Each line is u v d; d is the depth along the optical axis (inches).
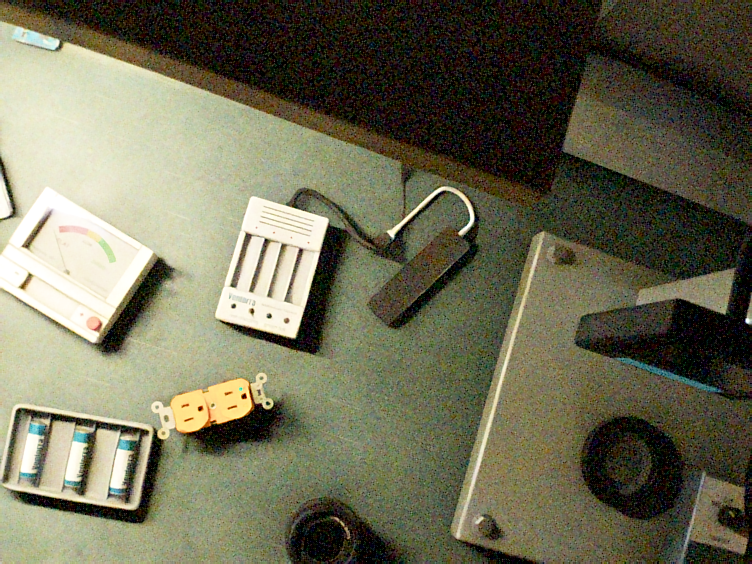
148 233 25.27
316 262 25.05
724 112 21.59
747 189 23.14
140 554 23.87
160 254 25.24
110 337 24.62
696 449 26.19
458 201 27.18
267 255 25.13
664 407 26.20
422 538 25.35
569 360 25.87
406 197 26.88
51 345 24.30
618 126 21.95
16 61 25.32
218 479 24.57
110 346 24.59
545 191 9.09
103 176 25.28
